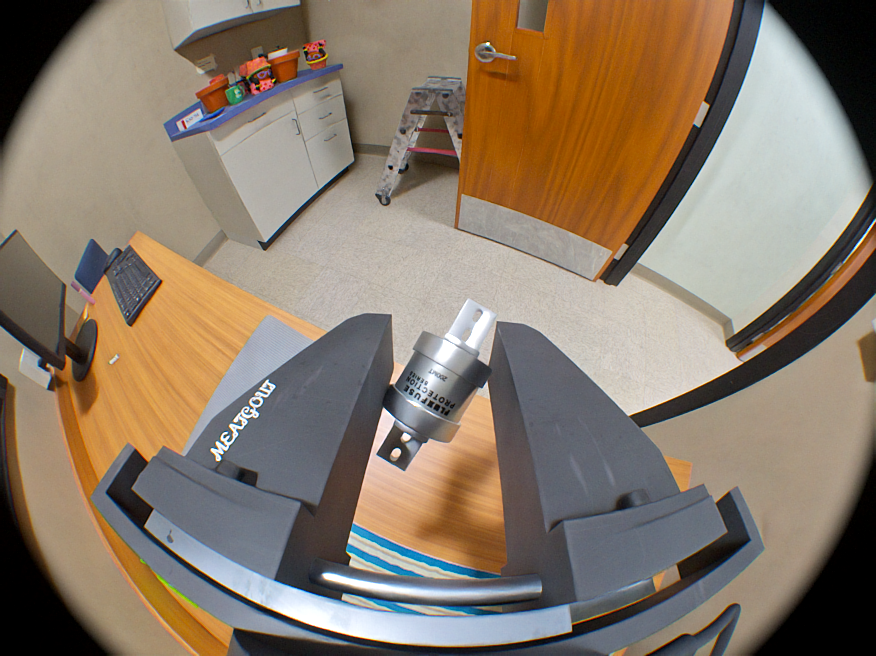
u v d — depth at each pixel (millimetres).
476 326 95
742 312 1028
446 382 81
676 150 593
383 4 879
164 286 399
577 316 1252
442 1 811
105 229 632
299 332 346
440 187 1770
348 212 1632
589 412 55
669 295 1344
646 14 245
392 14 945
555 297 1307
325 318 1235
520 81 713
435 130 1505
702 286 1152
